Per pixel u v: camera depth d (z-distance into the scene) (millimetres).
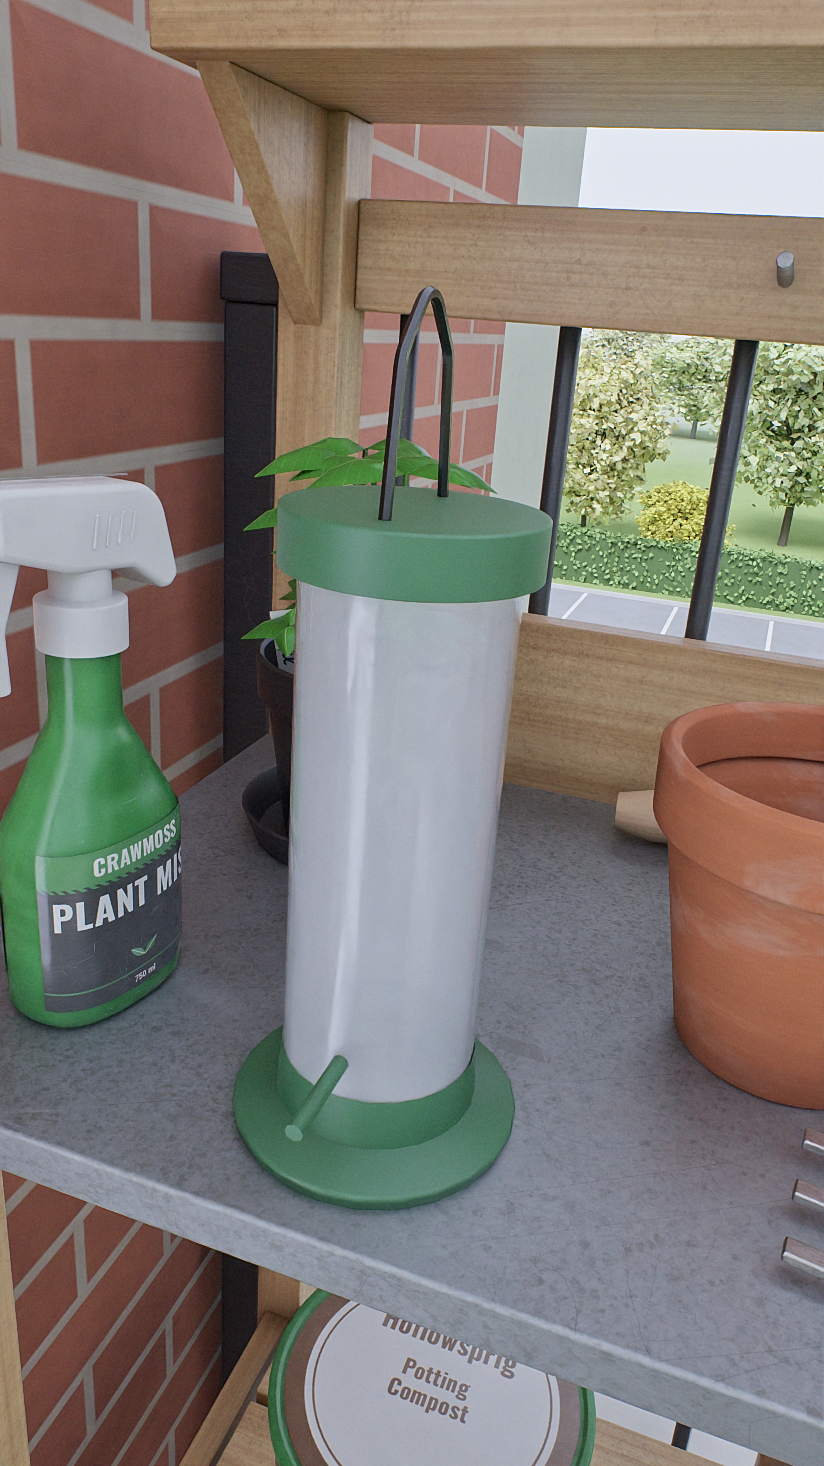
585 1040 426
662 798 390
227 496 731
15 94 498
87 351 582
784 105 475
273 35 441
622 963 480
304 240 568
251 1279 991
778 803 452
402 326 666
